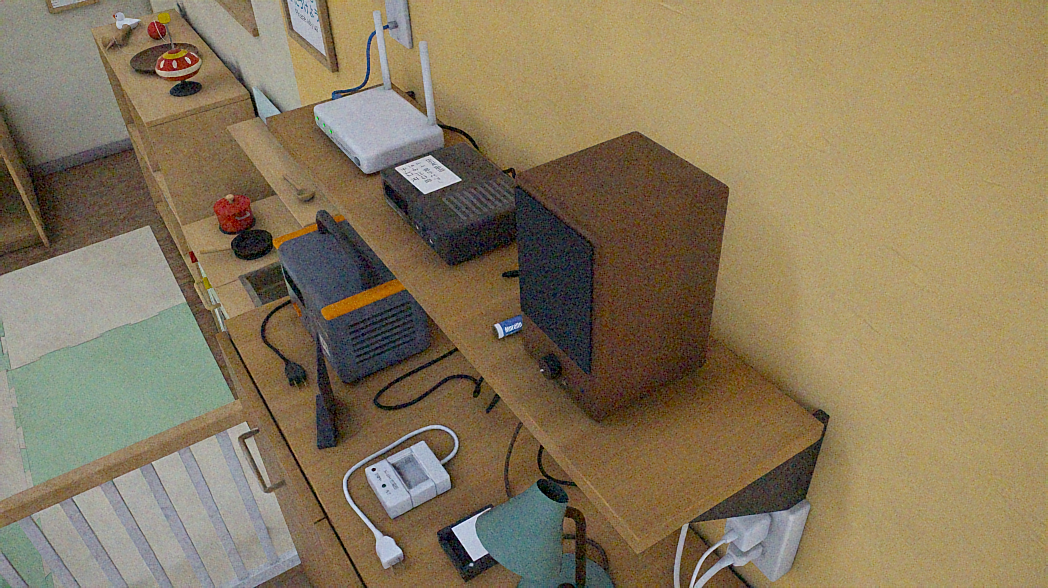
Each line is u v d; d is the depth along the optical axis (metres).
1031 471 0.572
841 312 0.679
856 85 0.582
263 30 1.982
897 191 0.586
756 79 0.664
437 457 1.131
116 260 3.082
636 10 0.760
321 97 1.762
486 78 1.071
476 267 0.901
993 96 0.497
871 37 0.556
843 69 0.586
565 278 0.646
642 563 0.989
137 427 2.408
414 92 1.300
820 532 0.814
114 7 3.449
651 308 0.665
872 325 0.654
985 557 0.638
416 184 0.950
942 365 0.608
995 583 0.639
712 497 0.656
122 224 3.288
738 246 0.762
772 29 0.629
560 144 0.971
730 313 0.810
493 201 0.915
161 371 2.593
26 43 3.334
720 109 0.714
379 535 1.020
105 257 3.101
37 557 2.064
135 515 2.159
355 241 1.283
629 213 0.613
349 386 1.246
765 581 0.939
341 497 1.084
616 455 0.689
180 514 2.157
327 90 1.705
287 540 2.083
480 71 1.078
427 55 1.029
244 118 2.359
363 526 1.047
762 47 0.645
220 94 2.324
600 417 0.708
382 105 1.144
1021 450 0.573
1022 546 0.603
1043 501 0.572
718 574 0.973
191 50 2.563
